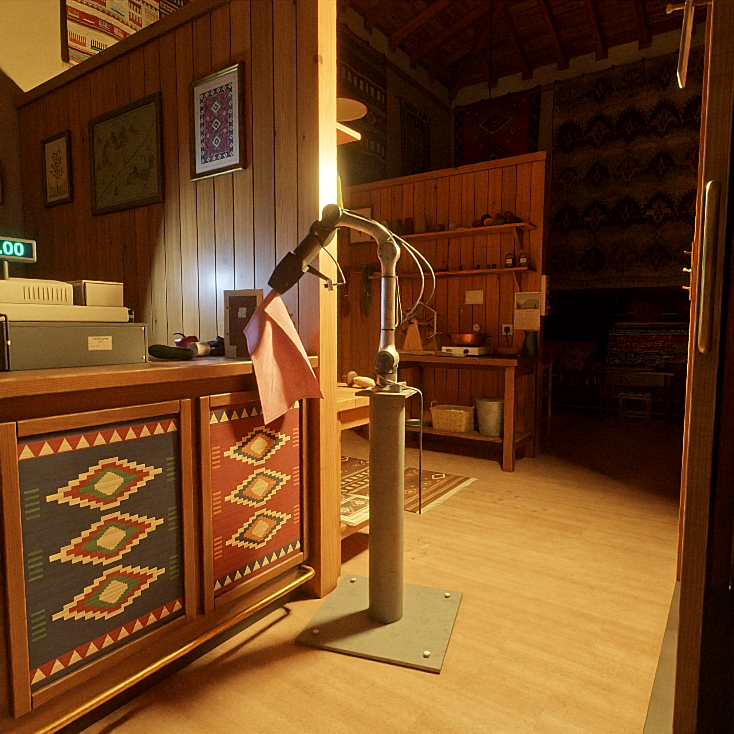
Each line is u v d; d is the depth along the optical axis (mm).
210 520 1544
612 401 5859
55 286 1361
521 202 4008
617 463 3869
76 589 1240
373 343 4869
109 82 2483
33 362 1272
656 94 5971
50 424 1164
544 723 1337
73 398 1218
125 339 1462
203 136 2122
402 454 1738
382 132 5977
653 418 5677
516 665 1564
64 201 2753
